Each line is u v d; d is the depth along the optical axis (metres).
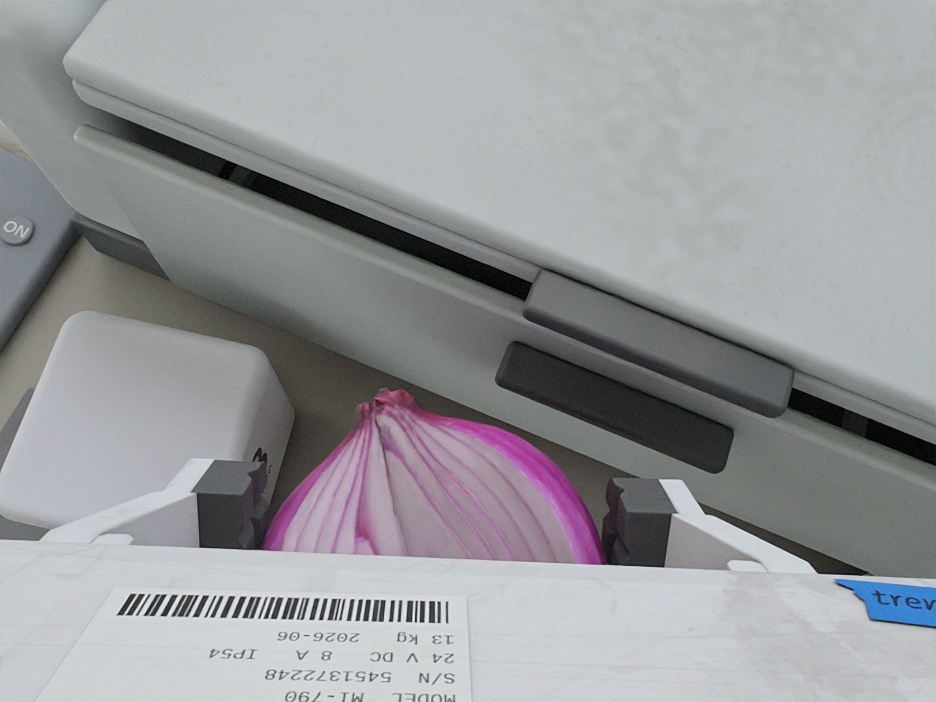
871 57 0.184
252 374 0.217
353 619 0.086
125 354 0.215
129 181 0.188
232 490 0.134
